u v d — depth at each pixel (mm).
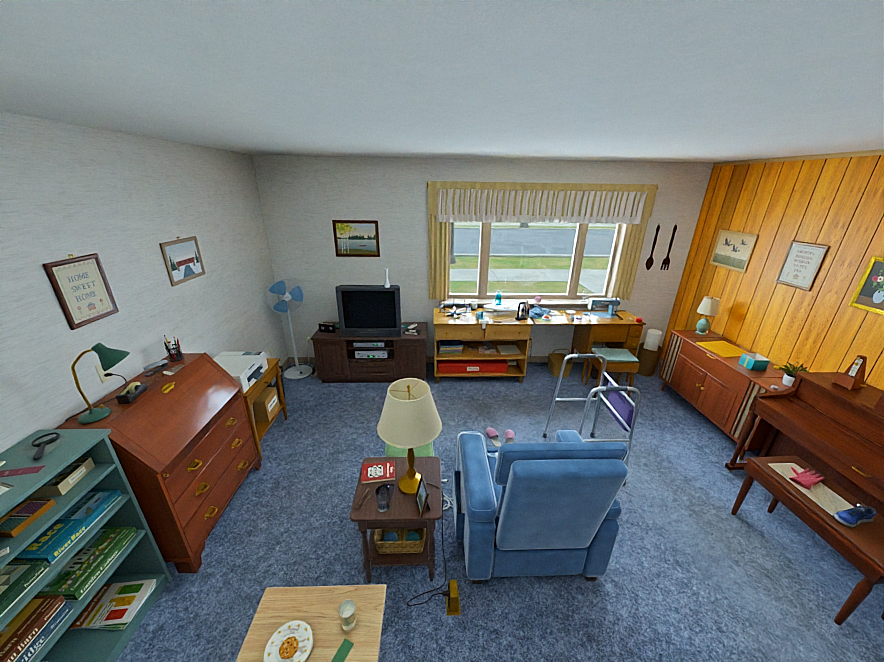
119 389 1991
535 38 672
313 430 3257
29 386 1581
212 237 2905
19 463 1410
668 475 2805
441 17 594
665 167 3725
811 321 2770
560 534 1763
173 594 1947
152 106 1335
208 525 2177
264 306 3810
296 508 2473
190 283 2639
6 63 863
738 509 2441
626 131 1758
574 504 1599
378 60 804
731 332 3508
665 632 1812
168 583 2000
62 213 1723
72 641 1674
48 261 1660
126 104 1306
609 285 4309
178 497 1921
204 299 2802
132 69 895
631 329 3864
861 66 797
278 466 2837
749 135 1829
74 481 1535
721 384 3096
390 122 1602
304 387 3941
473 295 4305
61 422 1718
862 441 2106
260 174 3616
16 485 1309
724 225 3591
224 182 3074
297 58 799
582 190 3714
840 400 2273
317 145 2614
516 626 1828
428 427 1688
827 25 602
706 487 2698
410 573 2070
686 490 2668
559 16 584
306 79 959
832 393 2297
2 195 1482
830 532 1860
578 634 1799
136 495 1817
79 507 1607
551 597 1960
